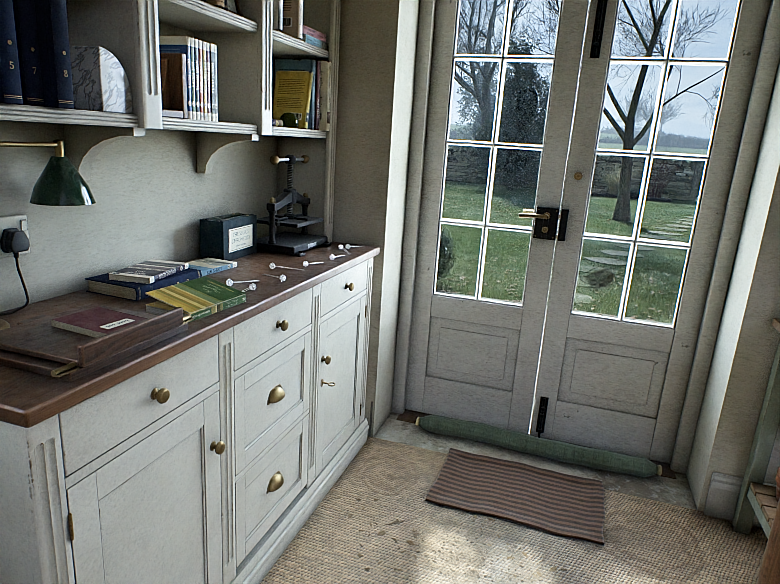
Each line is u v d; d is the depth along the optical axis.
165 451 1.178
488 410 2.640
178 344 1.134
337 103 2.220
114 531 1.076
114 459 1.040
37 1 0.993
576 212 2.317
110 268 1.523
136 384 1.067
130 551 1.128
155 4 1.220
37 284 1.319
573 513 2.066
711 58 2.065
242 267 1.775
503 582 1.725
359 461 2.323
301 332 1.727
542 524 1.988
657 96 2.147
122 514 1.091
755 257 1.905
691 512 2.126
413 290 2.609
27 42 0.987
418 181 2.454
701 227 2.186
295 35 1.822
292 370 1.719
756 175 2.024
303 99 2.018
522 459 2.415
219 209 1.954
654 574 1.798
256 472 1.576
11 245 1.202
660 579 1.778
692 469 2.293
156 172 1.638
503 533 1.944
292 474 1.828
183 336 1.157
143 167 1.586
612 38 2.140
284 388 1.684
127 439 1.066
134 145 1.543
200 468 1.322
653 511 2.117
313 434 1.940
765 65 1.972
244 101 1.687
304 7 2.099
